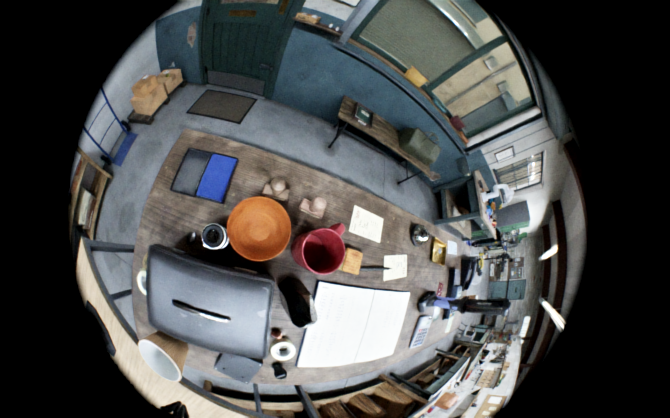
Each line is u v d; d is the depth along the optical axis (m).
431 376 1.235
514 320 2.133
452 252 0.647
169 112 0.845
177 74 0.679
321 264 0.324
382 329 0.368
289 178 0.360
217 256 0.259
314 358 0.276
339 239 0.280
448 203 2.140
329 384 1.012
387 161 1.956
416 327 0.441
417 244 0.487
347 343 0.317
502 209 2.063
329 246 0.329
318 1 0.363
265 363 0.236
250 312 0.198
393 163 2.008
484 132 1.088
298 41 0.743
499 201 1.968
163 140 0.822
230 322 0.179
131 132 0.571
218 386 0.568
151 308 0.112
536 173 0.935
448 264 0.613
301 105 1.463
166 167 0.227
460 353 2.010
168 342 0.110
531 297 1.807
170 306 0.136
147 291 0.118
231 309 0.186
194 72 0.839
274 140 1.331
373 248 0.423
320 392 0.943
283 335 0.275
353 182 1.618
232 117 1.175
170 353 0.091
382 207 0.469
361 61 0.880
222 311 0.178
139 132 0.644
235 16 0.368
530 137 0.585
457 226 2.186
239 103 1.226
